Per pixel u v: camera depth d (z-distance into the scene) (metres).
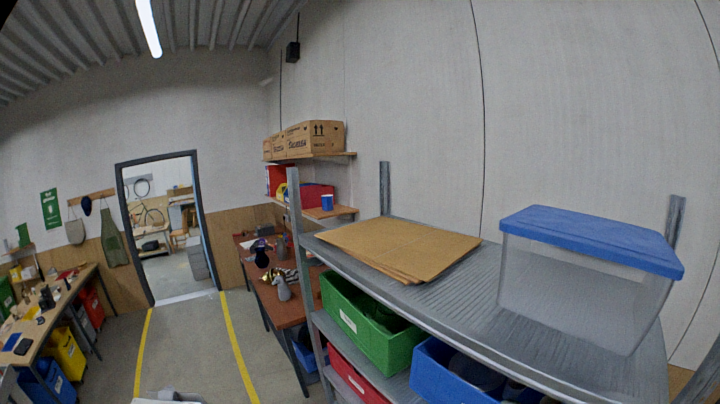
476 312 0.469
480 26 0.684
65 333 0.748
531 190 0.720
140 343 1.664
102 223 1.773
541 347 0.326
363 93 1.345
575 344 0.303
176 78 2.116
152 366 1.432
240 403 1.369
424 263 0.672
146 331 1.887
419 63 0.976
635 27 0.219
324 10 1.505
